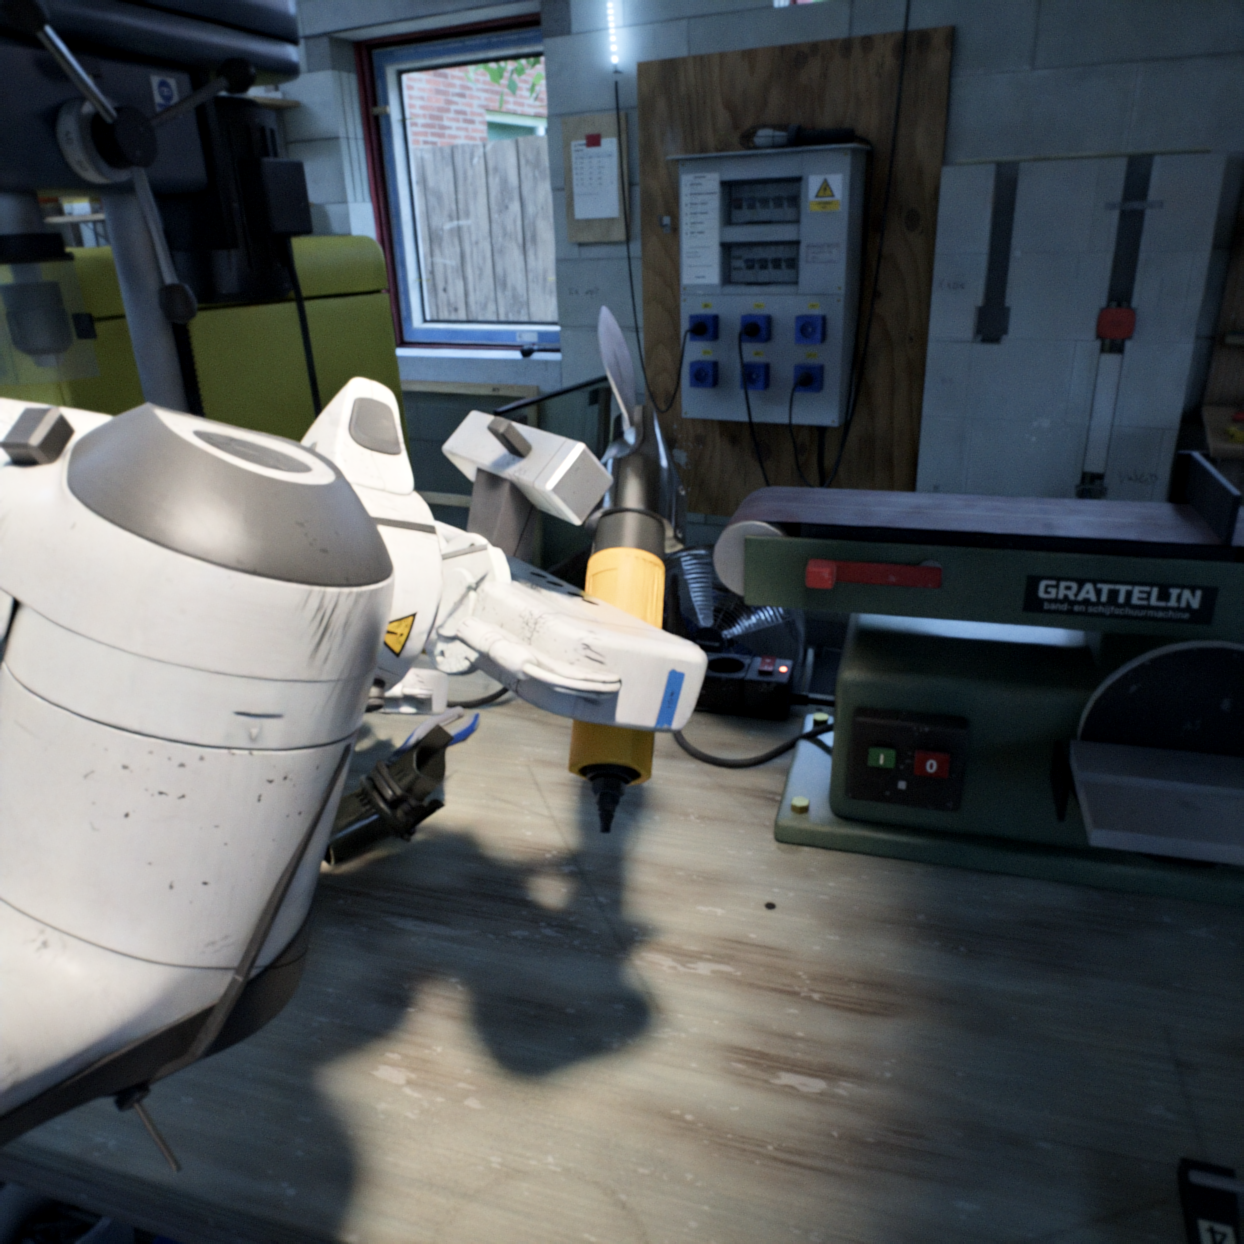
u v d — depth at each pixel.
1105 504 0.730
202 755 0.235
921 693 0.686
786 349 2.571
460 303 6.276
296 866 0.264
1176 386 2.245
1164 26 2.093
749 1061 0.564
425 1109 0.541
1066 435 2.392
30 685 0.233
